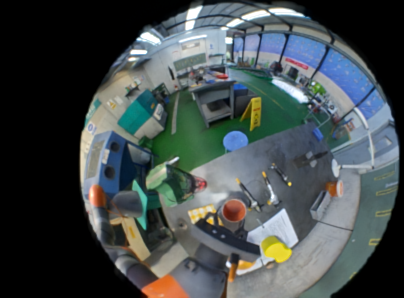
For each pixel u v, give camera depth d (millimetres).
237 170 318
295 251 183
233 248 65
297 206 284
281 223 257
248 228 248
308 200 294
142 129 769
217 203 273
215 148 1248
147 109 608
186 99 1756
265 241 213
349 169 273
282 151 364
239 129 1402
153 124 936
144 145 932
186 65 1181
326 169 367
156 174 164
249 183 306
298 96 2018
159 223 574
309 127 479
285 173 330
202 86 580
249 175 316
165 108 1632
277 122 1579
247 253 62
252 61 6254
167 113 1528
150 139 1094
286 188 309
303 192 306
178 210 241
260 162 336
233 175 311
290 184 297
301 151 380
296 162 322
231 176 309
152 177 158
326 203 240
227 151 1246
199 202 266
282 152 363
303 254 133
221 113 1265
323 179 339
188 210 249
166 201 187
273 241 195
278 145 373
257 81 2631
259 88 2234
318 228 213
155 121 926
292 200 293
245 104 1203
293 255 165
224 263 64
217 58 1488
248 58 6502
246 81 2470
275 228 249
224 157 331
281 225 254
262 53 4107
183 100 1742
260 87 2296
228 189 293
